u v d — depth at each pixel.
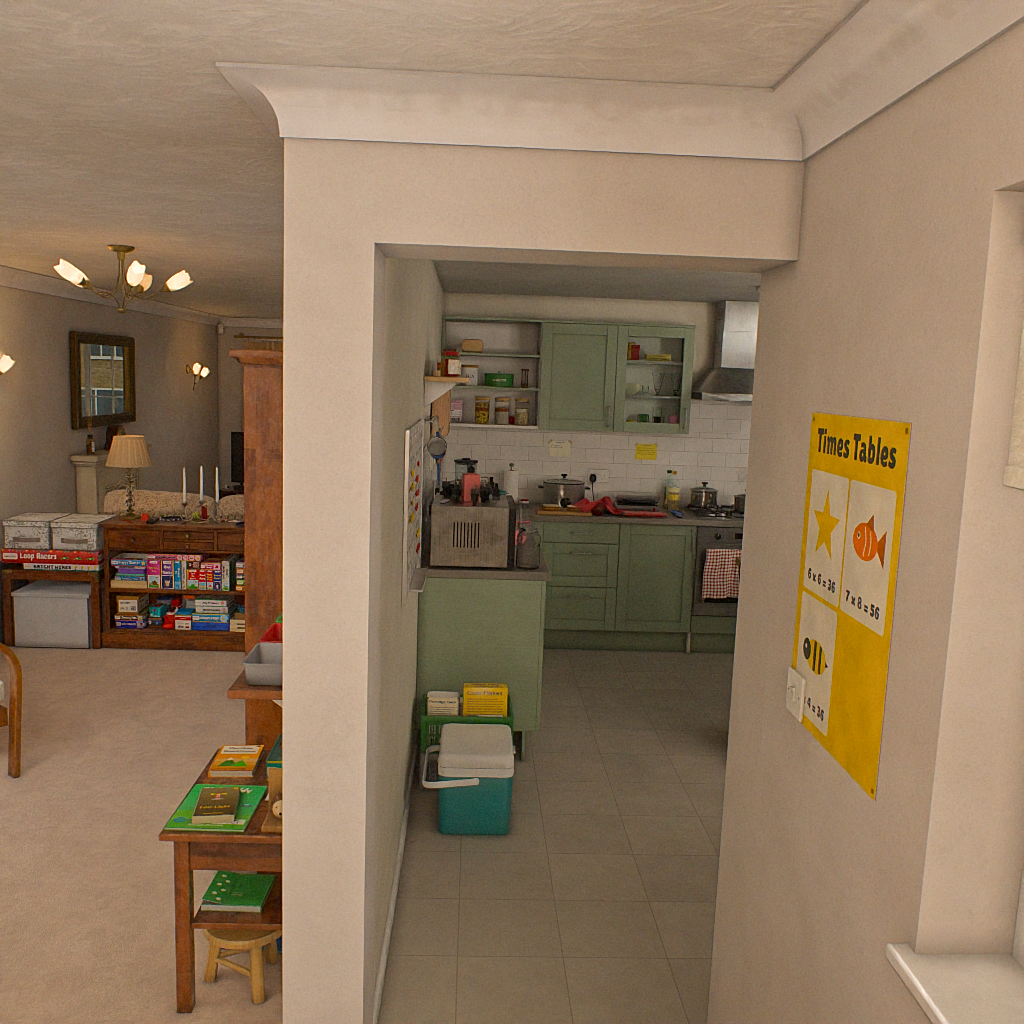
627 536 6.231
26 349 6.287
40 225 3.973
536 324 6.559
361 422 1.961
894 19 1.386
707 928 3.168
